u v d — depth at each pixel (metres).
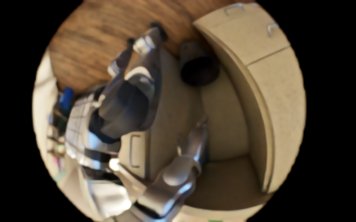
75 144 0.566
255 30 0.080
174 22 0.424
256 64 0.098
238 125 0.493
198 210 0.065
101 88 0.881
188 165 0.110
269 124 0.075
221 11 0.196
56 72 0.405
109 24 0.337
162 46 0.626
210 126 0.666
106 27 0.351
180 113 0.488
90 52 0.506
